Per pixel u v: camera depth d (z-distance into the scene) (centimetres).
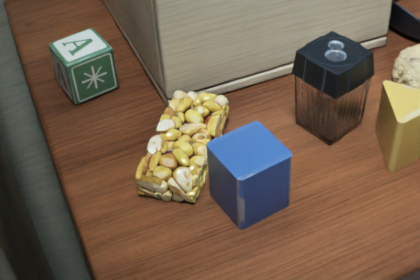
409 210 36.1
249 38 42.9
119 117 43.9
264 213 35.9
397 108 36.8
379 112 40.0
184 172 36.9
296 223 35.9
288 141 41.2
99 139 42.3
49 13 55.8
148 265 34.1
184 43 40.9
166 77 42.1
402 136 36.6
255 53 44.0
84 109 44.8
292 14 43.1
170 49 40.7
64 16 55.2
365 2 45.2
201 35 41.1
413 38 49.9
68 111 44.7
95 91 45.3
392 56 48.1
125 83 46.9
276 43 44.2
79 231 36.4
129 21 47.6
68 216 83.0
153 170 37.6
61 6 56.6
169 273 33.7
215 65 43.2
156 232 35.9
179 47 40.9
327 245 34.6
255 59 44.3
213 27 41.1
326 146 40.7
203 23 40.5
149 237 35.6
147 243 35.3
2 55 64.3
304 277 33.0
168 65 41.5
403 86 38.4
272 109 43.8
